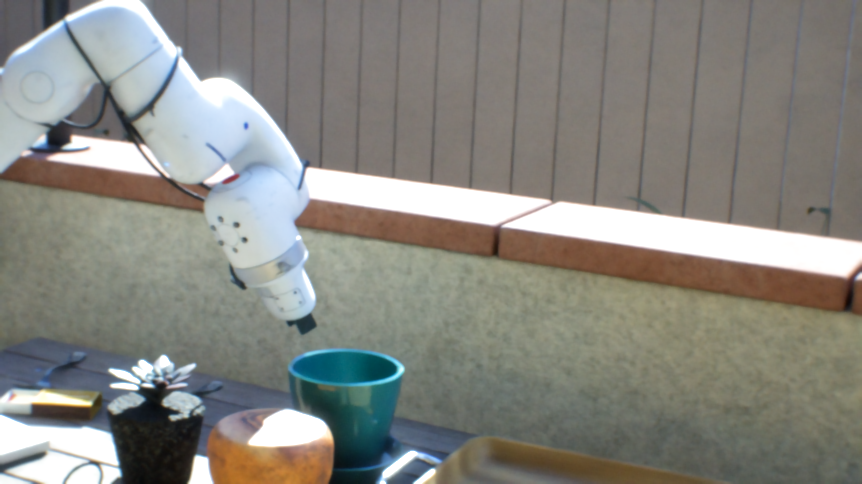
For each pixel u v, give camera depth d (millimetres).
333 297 1711
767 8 3945
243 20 4791
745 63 4018
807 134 3962
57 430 1507
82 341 1924
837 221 3971
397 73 4555
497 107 4403
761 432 1485
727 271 1456
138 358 1881
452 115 4484
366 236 1659
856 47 3852
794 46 3931
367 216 1651
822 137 3944
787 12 3921
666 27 4094
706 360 1499
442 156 4530
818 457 1461
